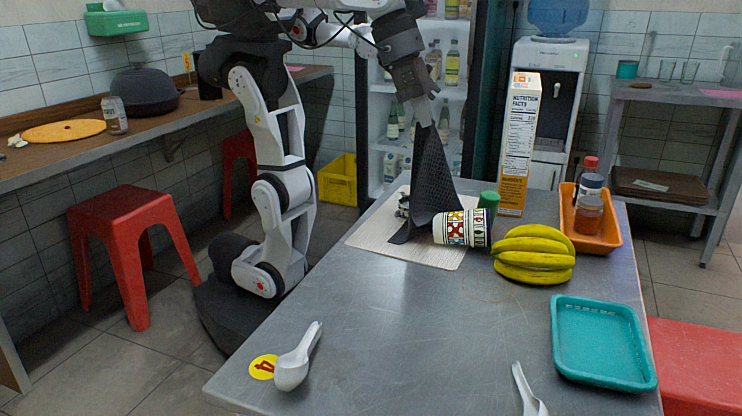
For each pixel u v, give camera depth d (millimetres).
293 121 1431
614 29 2237
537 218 1114
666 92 1972
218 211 2711
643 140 2383
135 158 2115
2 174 1267
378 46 830
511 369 686
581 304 788
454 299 835
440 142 959
